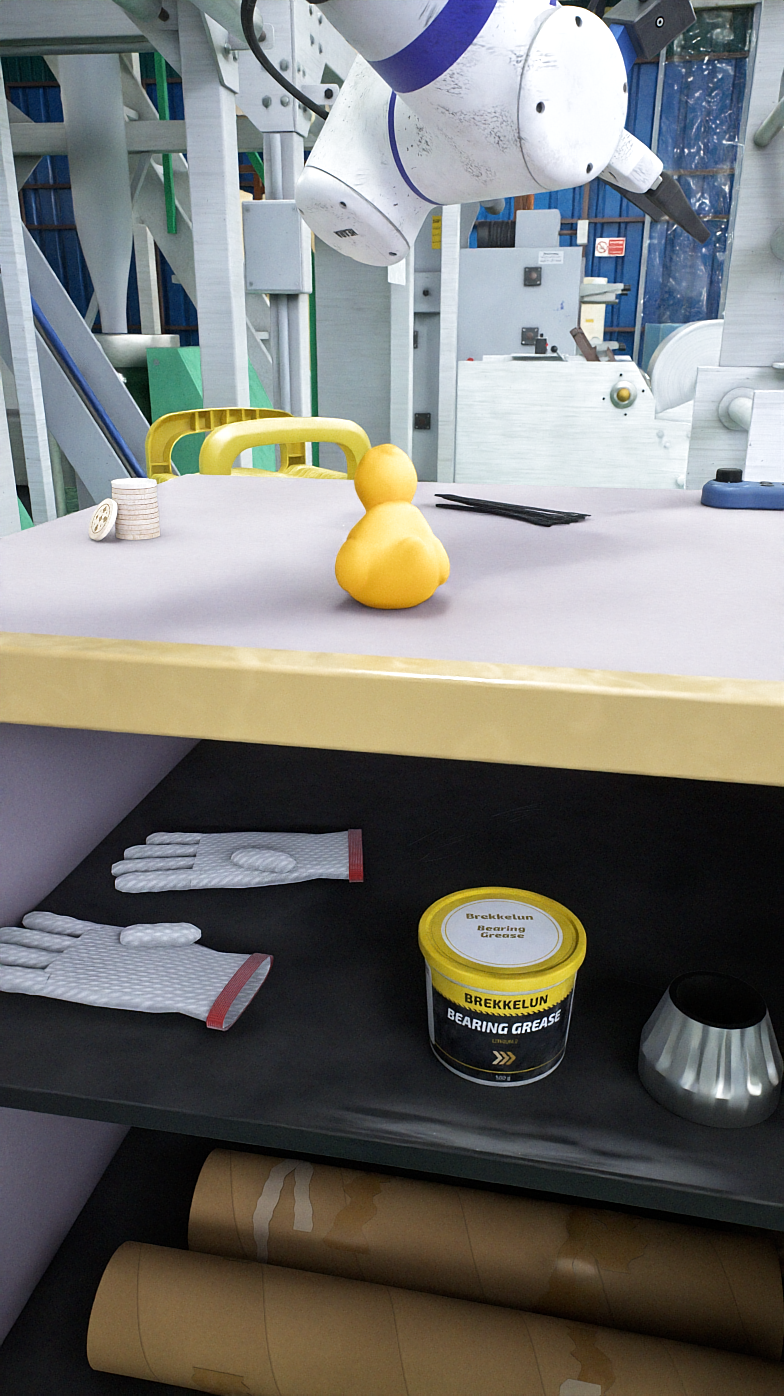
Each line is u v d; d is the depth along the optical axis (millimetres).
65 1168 994
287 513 955
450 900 738
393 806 1087
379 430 4264
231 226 2037
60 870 938
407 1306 831
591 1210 924
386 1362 800
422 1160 641
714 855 990
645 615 619
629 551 797
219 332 2097
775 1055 663
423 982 795
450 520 923
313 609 630
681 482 3982
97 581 696
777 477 1299
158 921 876
